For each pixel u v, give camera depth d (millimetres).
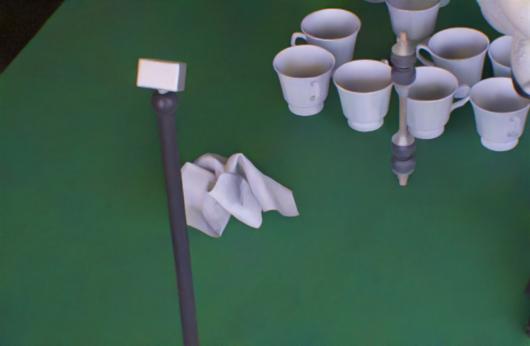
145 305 2007
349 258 2059
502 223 2100
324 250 2075
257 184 2094
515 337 1925
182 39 2505
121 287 2037
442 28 2491
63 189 2209
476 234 2084
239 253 2079
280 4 2574
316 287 2017
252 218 2104
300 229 2112
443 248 2065
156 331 1967
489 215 2115
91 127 2325
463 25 2494
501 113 2164
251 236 2105
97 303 2015
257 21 2536
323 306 1988
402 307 1979
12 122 2346
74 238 2122
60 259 2088
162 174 2225
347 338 1939
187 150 2267
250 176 2097
